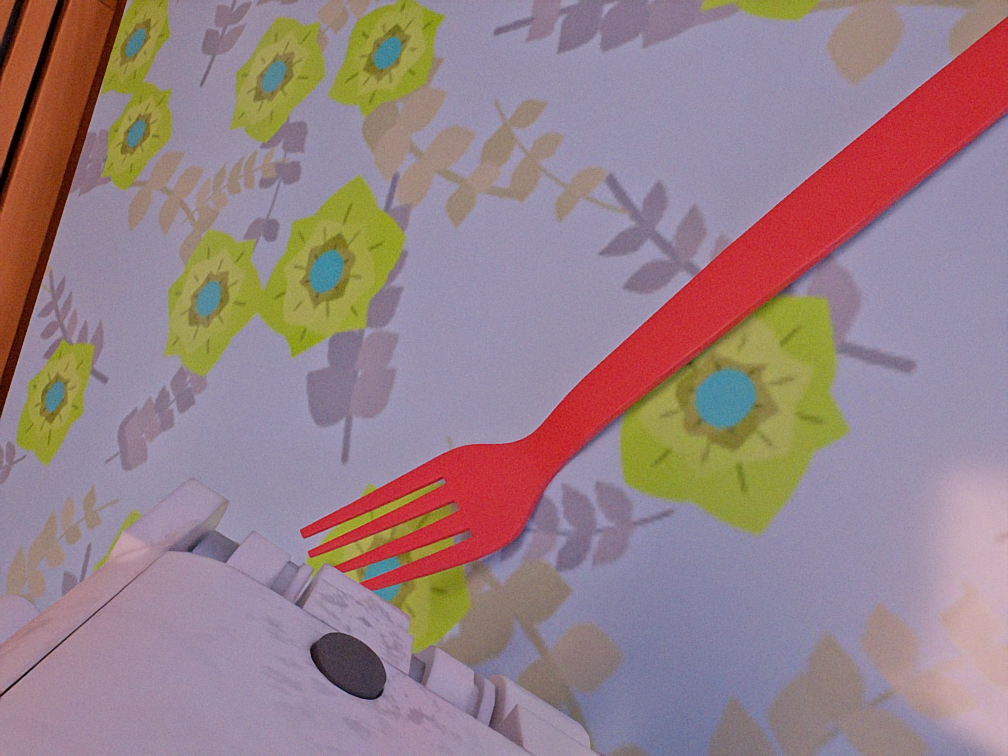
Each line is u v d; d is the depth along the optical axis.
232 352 0.263
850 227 0.156
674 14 0.202
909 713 0.134
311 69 0.284
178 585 0.054
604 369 0.177
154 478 0.267
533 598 0.178
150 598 0.051
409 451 0.210
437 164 0.234
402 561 0.201
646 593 0.164
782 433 0.158
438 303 0.219
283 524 0.228
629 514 0.171
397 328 0.225
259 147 0.288
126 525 0.269
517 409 0.195
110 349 0.305
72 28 0.476
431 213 0.230
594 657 0.167
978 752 0.127
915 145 0.154
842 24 0.176
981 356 0.143
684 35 0.198
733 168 0.180
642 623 0.163
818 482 0.152
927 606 0.137
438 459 0.192
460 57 0.242
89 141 0.366
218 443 0.254
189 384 0.271
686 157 0.188
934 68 0.162
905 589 0.139
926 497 0.141
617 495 0.174
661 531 0.166
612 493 0.175
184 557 0.058
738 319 0.164
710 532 0.161
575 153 0.207
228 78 0.313
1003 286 0.144
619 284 0.189
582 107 0.210
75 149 0.488
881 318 0.154
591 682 0.165
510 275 0.207
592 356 0.187
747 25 0.189
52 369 0.326
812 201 0.162
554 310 0.197
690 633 0.157
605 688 0.164
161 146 0.327
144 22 0.368
